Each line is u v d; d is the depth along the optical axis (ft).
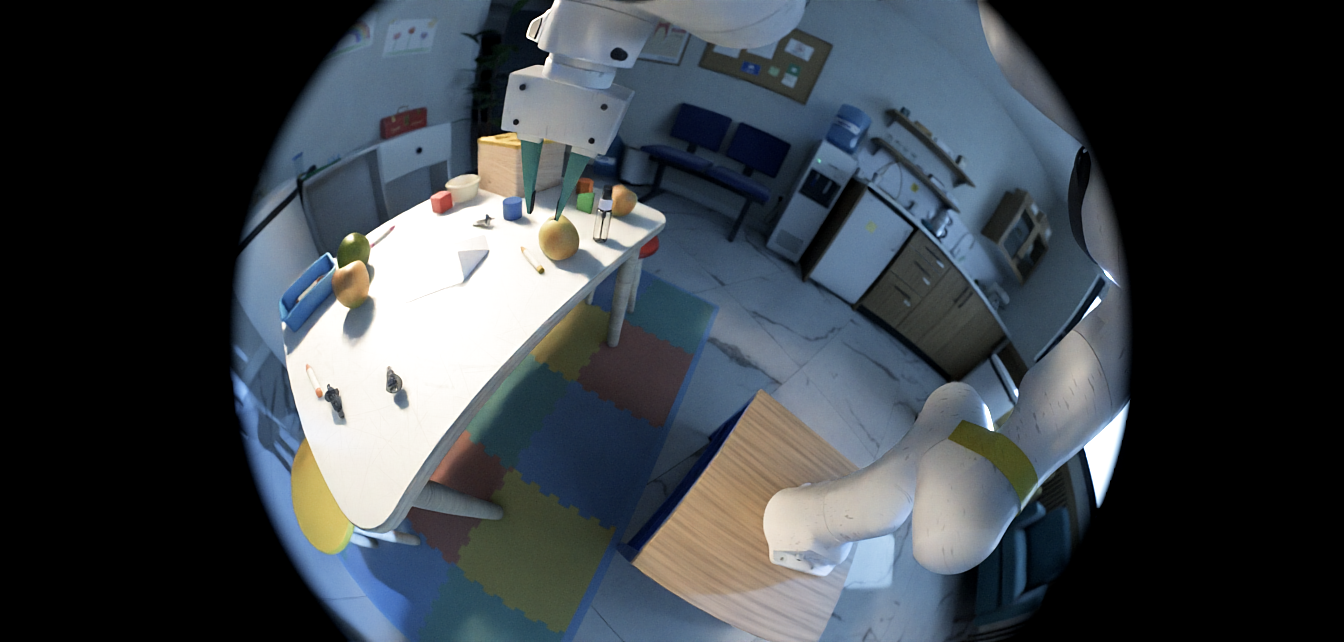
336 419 0.341
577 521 1.713
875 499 0.742
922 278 4.655
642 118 6.118
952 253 4.884
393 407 0.515
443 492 0.755
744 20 0.228
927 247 4.175
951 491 0.395
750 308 4.452
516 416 2.108
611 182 6.672
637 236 1.636
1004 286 4.310
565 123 0.550
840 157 4.398
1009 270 3.745
